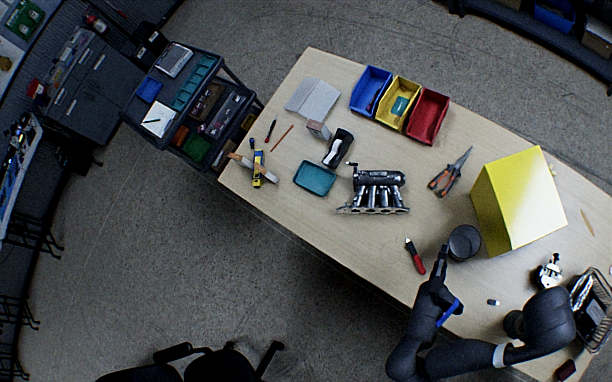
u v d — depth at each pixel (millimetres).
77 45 2351
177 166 2617
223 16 2999
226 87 1995
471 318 984
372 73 1360
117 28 2923
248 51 2713
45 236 3042
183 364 2115
